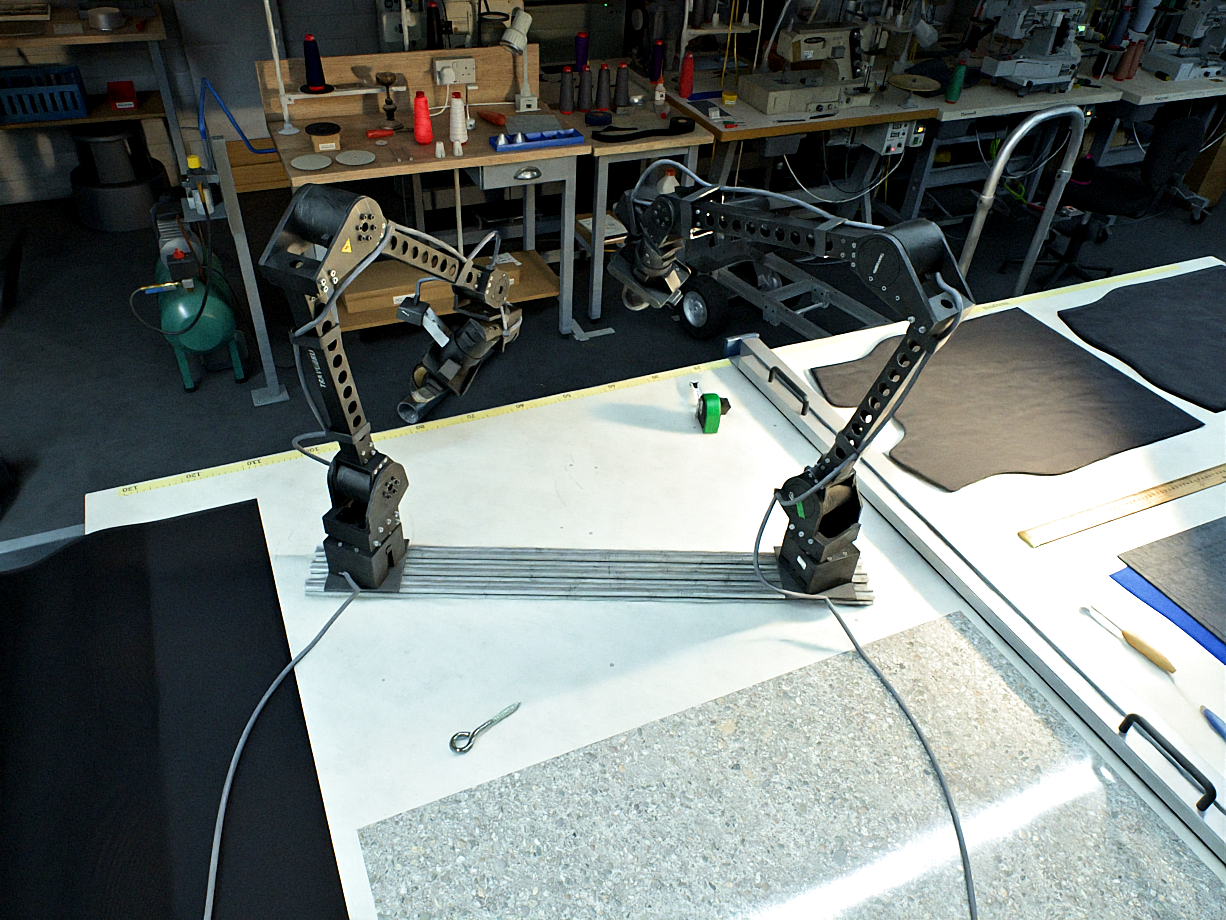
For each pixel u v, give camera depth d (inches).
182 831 41.56
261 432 120.20
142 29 146.87
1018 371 76.05
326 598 53.04
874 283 41.81
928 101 151.13
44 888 39.76
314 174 109.89
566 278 135.80
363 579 52.25
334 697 47.72
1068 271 163.24
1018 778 45.94
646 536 58.56
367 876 40.44
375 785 43.90
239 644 50.07
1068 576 57.68
